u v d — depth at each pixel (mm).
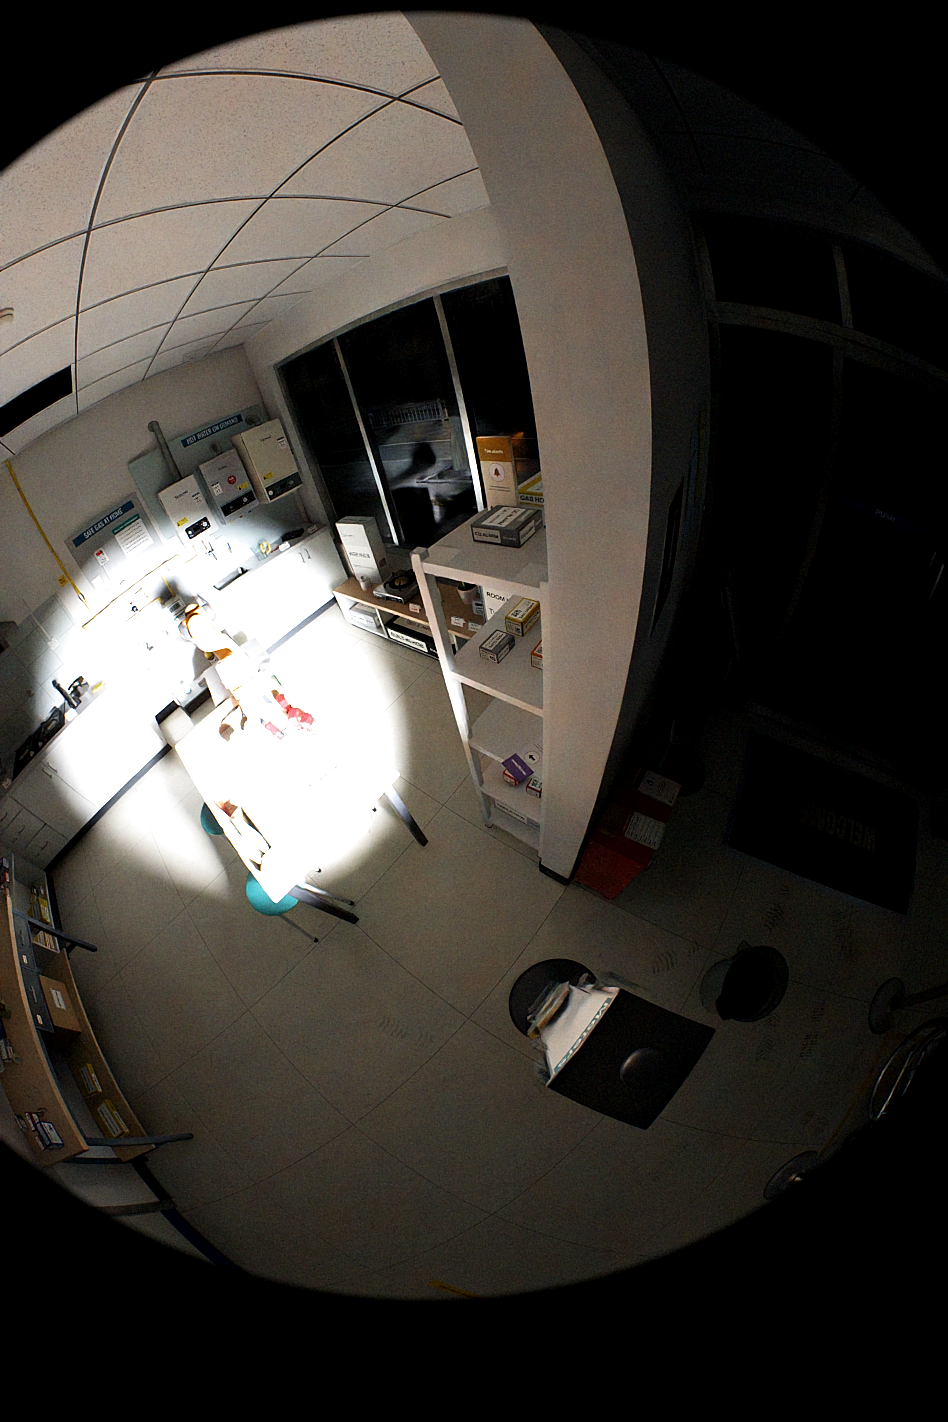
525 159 154
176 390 2265
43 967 1157
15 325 388
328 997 1307
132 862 2006
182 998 1277
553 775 963
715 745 1800
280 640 3548
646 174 188
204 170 281
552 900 1490
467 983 1284
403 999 1270
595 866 1246
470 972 1322
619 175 139
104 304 689
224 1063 999
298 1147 651
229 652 2075
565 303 284
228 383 2573
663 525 510
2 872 1398
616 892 1288
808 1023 530
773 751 1621
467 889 1630
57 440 1683
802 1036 498
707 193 370
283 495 3147
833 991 565
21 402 902
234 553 3255
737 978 900
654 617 655
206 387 2446
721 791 1597
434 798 2055
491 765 1607
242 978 1393
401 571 3049
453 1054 1035
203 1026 1158
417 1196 435
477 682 1021
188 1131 596
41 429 1441
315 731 1612
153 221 395
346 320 1818
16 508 1608
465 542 871
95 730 2194
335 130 286
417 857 1811
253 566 3153
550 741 869
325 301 1772
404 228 1080
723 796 1573
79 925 1587
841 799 1222
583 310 279
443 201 838
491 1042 1052
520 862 1672
